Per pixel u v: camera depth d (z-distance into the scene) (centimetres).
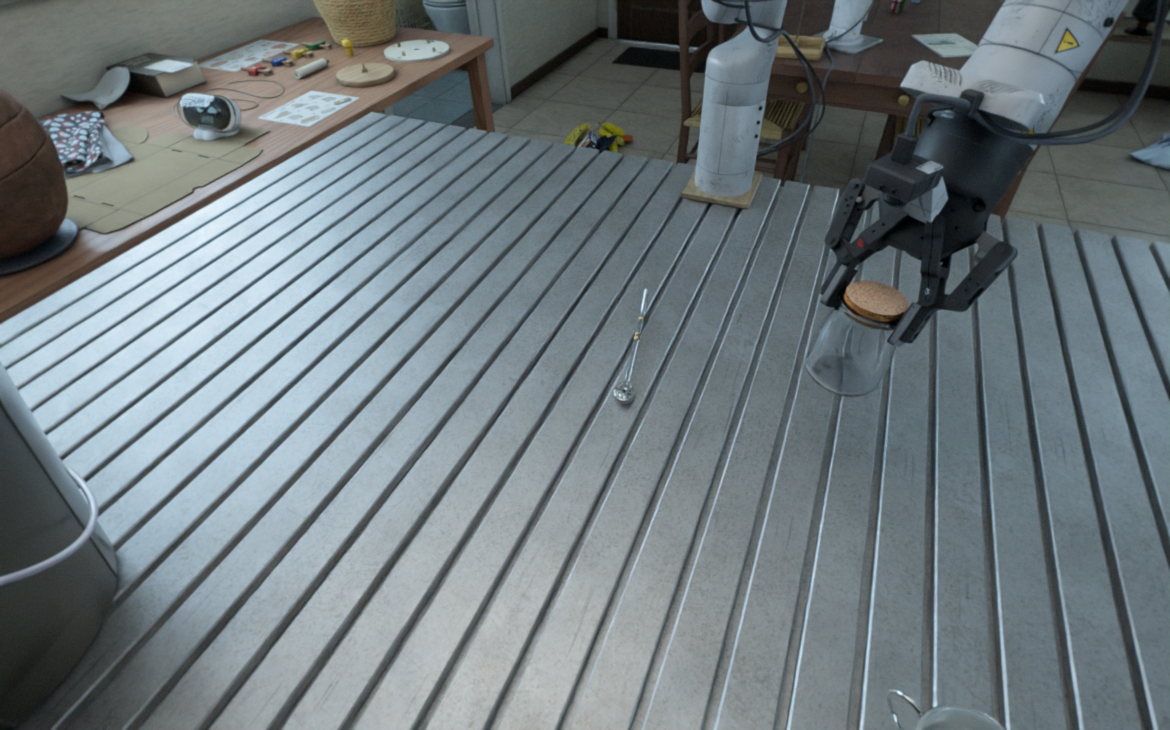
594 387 67.0
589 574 51.0
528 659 47.2
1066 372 69.5
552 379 68.0
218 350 72.3
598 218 93.5
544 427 62.9
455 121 342.5
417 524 55.3
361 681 45.1
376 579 51.2
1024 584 49.9
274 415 64.6
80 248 109.9
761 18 80.2
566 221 93.7
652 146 315.3
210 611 49.1
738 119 87.6
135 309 78.4
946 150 43.8
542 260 85.3
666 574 51.0
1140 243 86.6
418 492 57.2
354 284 81.7
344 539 53.7
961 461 59.1
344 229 92.1
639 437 61.8
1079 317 74.8
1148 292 78.3
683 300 78.2
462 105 359.9
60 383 68.5
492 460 59.9
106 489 57.9
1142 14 297.4
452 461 59.8
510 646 46.8
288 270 84.3
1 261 105.4
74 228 112.8
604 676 45.1
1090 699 43.6
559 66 408.9
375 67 175.9
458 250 87.5
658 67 404.0
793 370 70.3
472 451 62.0
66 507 44.6
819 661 45.7
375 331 74.5
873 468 58.7
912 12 221.0
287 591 50.3
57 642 43.8
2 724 41.9
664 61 412.6
